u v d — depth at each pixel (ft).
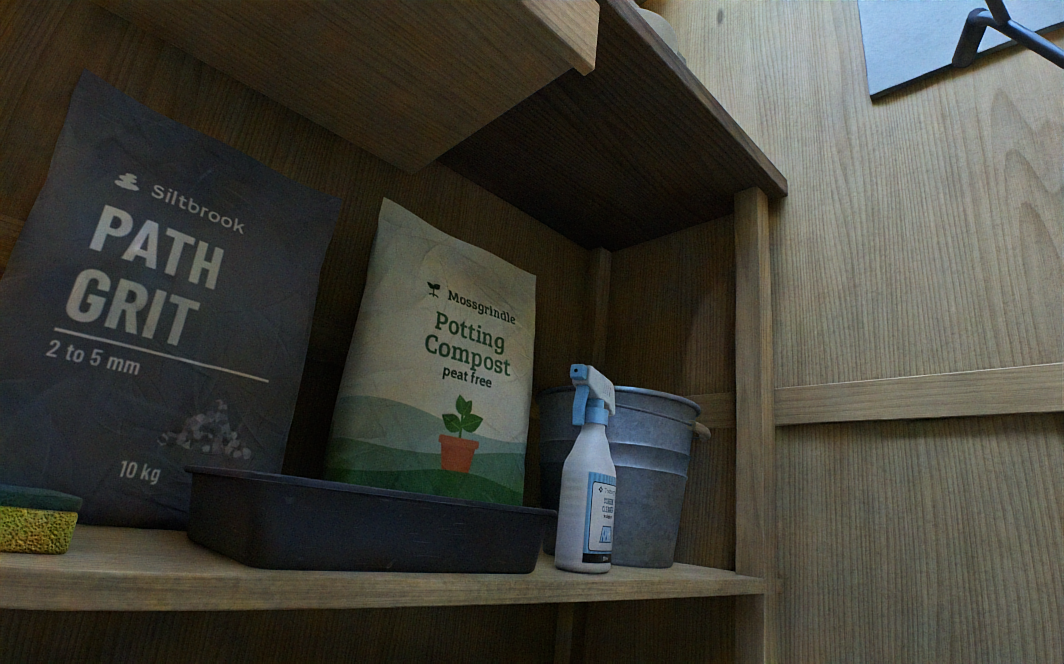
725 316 3.335
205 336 1.779
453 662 2.883
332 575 1.197
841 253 2.926
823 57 3.337
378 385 2.223
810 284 3.004
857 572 2.460
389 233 2.518
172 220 1.780
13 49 1.947
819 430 2.756
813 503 2.679
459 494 2.320
